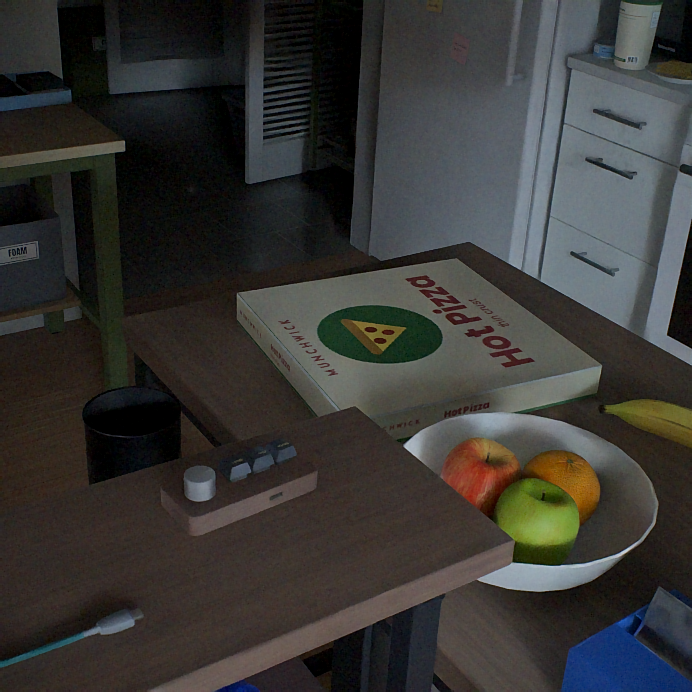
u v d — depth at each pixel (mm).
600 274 3006
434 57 3249
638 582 960
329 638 652
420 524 728
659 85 2656
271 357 1278
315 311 1319
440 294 1381
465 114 3186
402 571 684
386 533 717
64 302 2892
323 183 4580
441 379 1184
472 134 3179
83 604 642
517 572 867
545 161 3066
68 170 2526
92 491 742
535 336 1289
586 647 814
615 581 960
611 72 2777
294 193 4453
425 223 3484
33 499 2520
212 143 4995
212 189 4447
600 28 2961
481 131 3141
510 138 3040
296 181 4586
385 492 758
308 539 708
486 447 979
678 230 2668
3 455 2673
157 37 5611
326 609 649
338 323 1293
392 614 677
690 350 2723
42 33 2915
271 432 820
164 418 1153
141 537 701
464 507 747
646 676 790
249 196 4395
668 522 1041
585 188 2979
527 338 1283
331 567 684
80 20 5403
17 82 2806
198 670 600
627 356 1345
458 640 884
